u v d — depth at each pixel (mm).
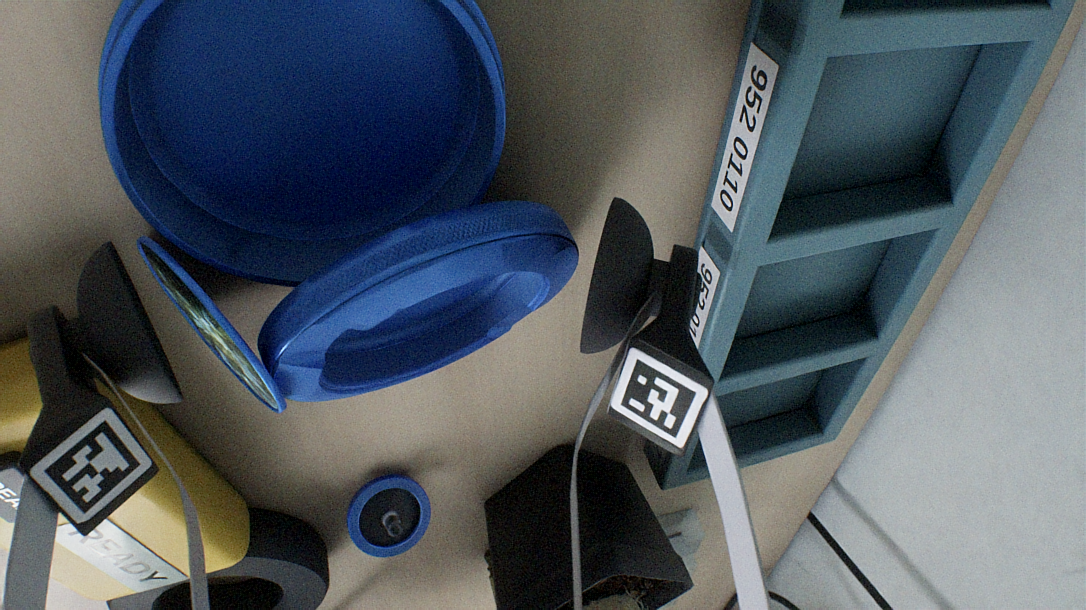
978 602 355
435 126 167
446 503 309
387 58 151
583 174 195
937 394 364
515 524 296
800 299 263
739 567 115
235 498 242
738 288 215
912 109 206
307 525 284
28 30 125
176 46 135
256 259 164
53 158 145
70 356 132
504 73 165
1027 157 276
